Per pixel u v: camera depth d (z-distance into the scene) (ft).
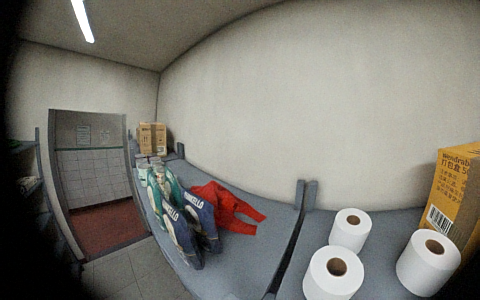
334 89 1.272
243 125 1.845
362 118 1.073
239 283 0.272
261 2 1.795
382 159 0.871
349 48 1.195
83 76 1.487
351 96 1.163
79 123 2.167
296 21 1.583
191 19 2.020
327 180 1.164
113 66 2.609
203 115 2.385
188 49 3.248
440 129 0.473
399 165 0.734
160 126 2.588
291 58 1.577
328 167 1.191
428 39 0.563
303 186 1.182
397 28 0.821
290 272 0.357
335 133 1.214
